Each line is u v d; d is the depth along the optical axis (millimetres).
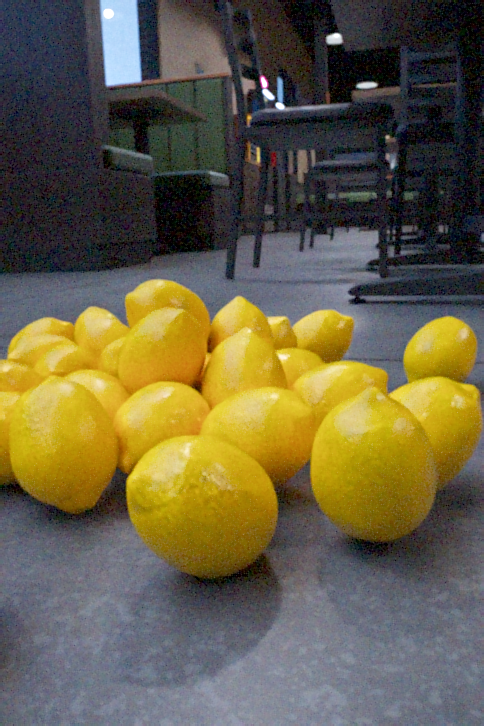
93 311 625
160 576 256
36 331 561
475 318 884
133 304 428
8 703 187
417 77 2230
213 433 313
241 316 466
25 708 185
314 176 2969
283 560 266
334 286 1369
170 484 221
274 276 1667
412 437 244
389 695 186
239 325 462
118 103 2553
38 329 562
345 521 255
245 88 8380
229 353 374
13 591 247
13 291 1498
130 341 378
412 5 1461
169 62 5585
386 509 243
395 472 239
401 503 242
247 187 7034
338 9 1483
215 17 6915
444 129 1714
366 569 257
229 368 368
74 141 1987
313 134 1527
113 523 304
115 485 349
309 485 342
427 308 996
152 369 370
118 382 394
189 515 219
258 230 1941
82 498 301
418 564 259
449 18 1539
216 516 222
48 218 2085
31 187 2073
